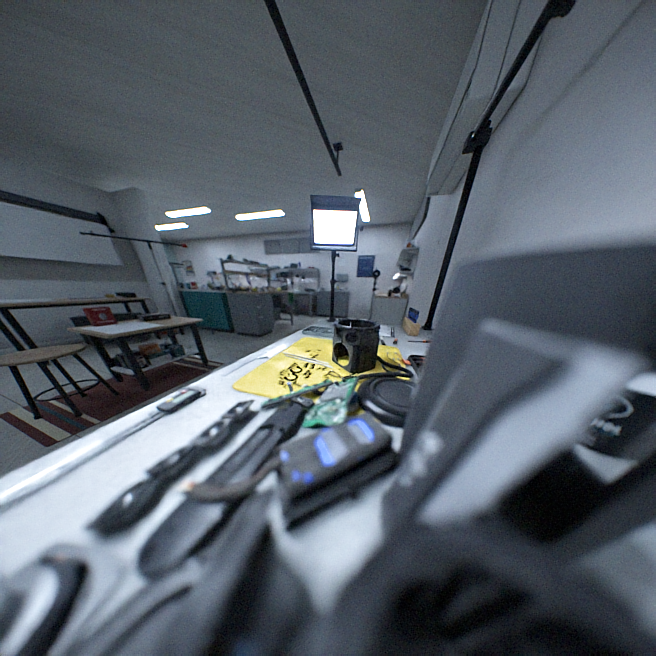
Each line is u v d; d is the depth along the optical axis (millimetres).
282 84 1250
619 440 222
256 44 1046
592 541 101
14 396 1265
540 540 153
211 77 1219
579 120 395
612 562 141
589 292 69
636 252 60
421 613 86
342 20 943
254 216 3554
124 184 2593
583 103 392
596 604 51
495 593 73
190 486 187
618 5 352
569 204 388
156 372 1641
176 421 273
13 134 1744
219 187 2609
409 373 399
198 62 1138
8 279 1876
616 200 305
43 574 115
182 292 2979
